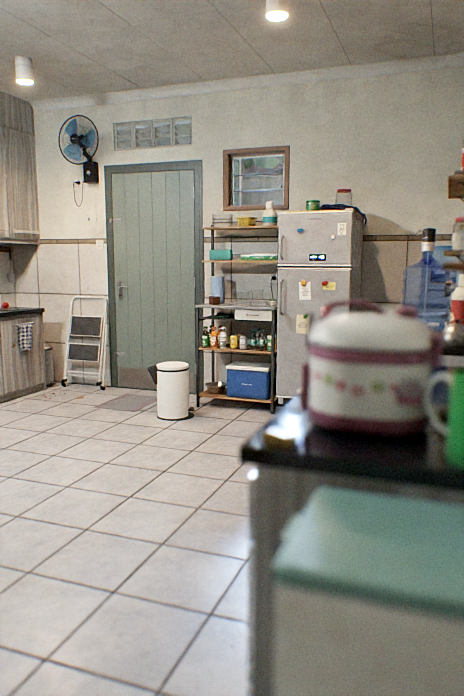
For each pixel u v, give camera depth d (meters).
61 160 5.542
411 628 0.810
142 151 5.236
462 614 0.781
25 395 5.354
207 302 5.234
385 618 0.821
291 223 4.212
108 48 4.109
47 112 5.517
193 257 5.207
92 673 1.765
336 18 3.590
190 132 5.108
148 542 2.578
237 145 4.923
